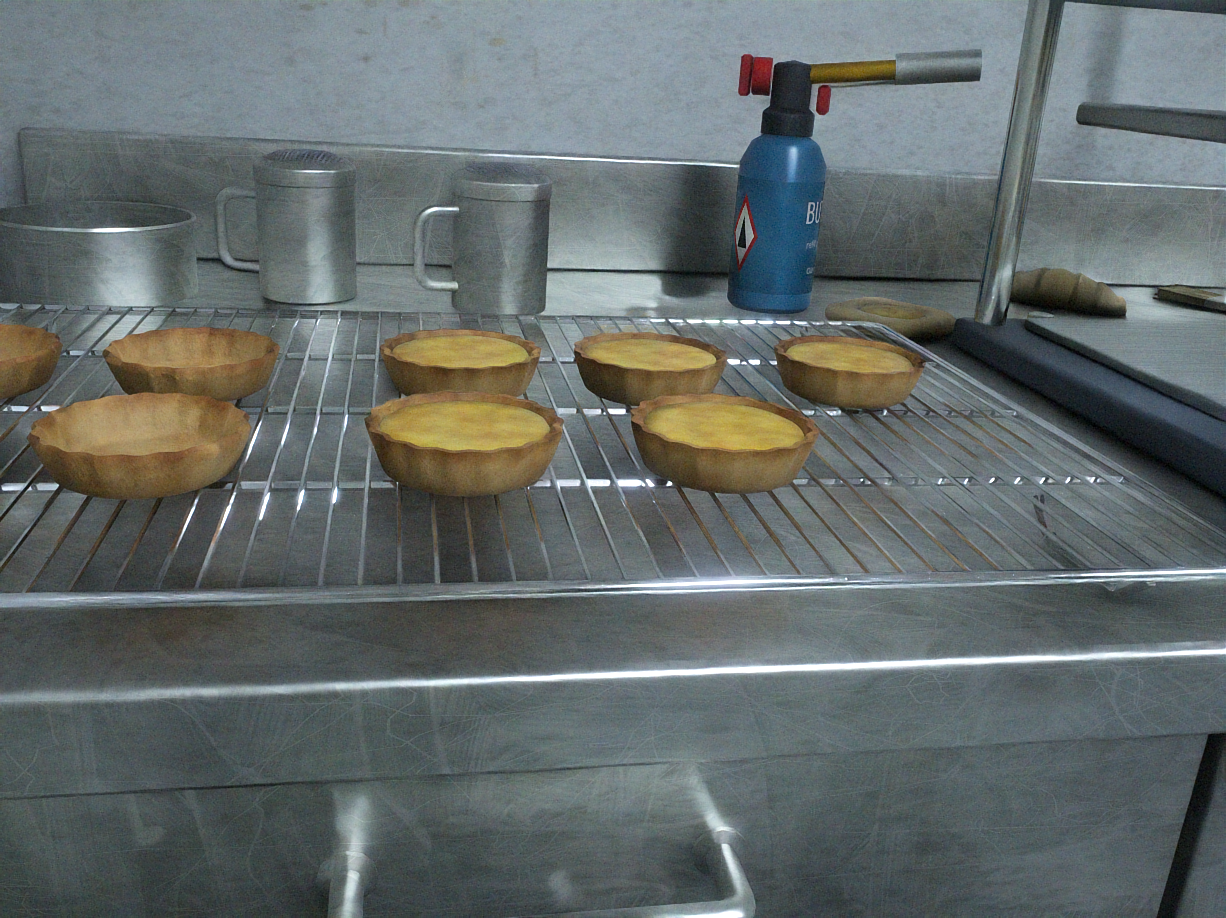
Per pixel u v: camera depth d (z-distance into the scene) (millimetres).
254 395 608
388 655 362
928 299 980
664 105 989
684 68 981
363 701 349
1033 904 476
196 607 384
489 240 792
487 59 950
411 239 968
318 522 456
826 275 1048
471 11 935
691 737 375
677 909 396
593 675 363
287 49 921
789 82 840
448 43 941
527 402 486
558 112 976
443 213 794
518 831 417
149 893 398
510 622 387
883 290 1006
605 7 952
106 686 337
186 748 344
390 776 362
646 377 547
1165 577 413
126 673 342
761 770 426
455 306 826
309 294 812
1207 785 476
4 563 361
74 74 900
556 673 361
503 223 788
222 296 824
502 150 966
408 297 859
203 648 359
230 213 935
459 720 357
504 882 424
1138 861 478
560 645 375
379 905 417
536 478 451
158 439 465
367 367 672
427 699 353
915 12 999
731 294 898
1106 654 397
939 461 575
